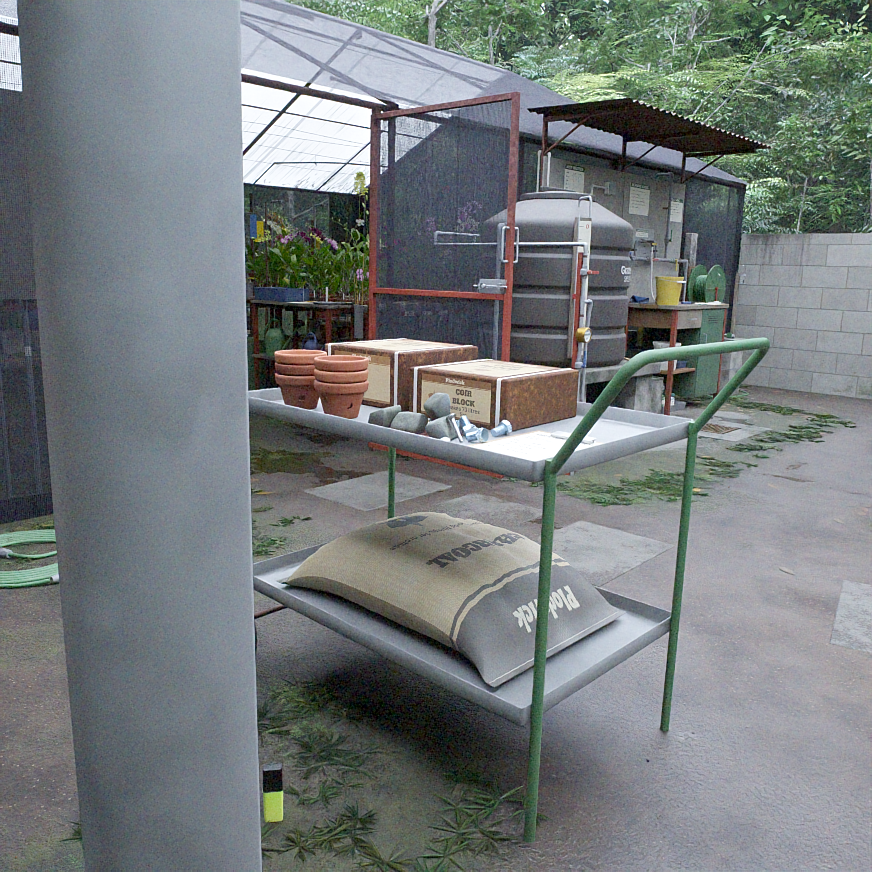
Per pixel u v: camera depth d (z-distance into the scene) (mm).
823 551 3164
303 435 5105
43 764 1703
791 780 1711
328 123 9507
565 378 1901
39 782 1643
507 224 3789
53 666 2120
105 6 154
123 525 176
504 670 1612
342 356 1929
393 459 2447
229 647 195
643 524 3458
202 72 165
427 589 1724
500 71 9052
